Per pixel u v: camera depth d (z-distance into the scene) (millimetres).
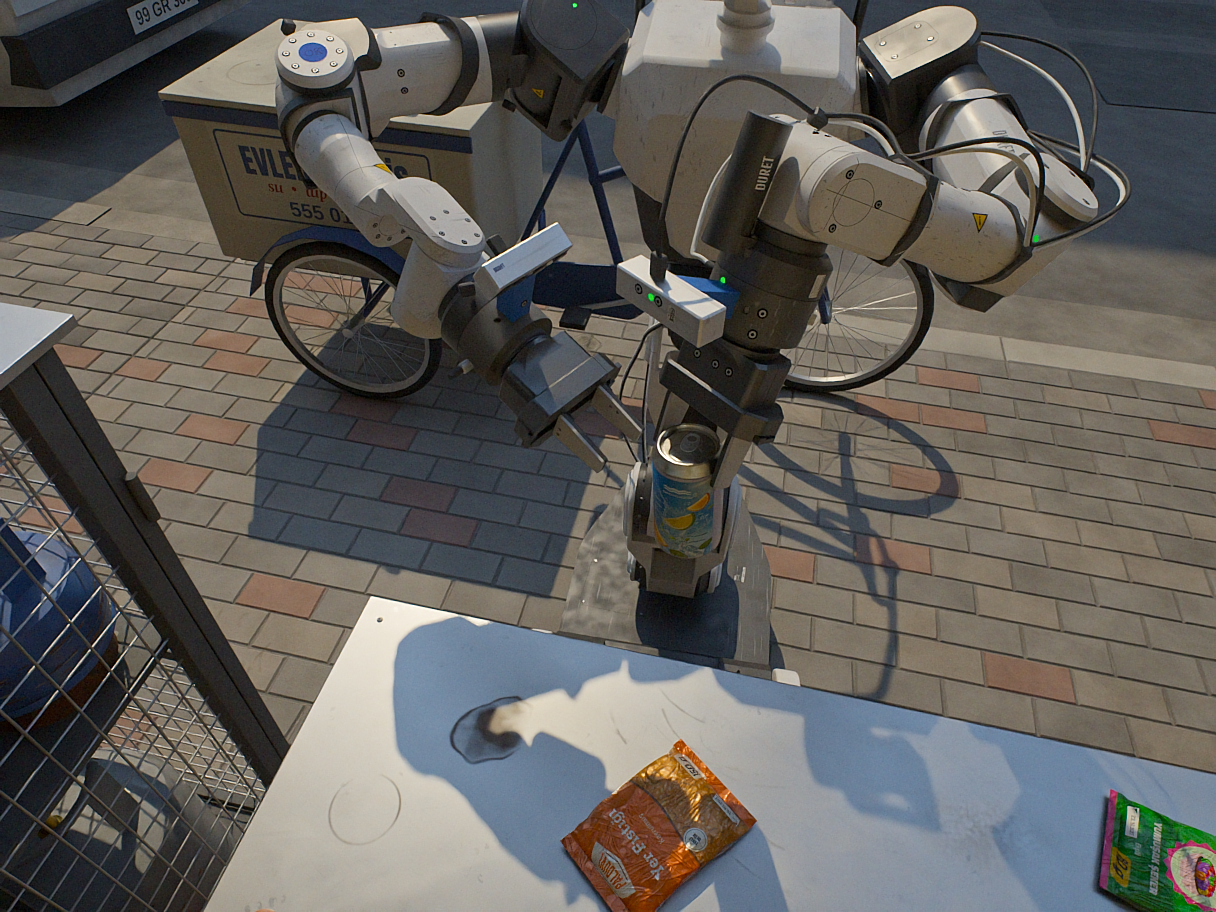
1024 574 2059
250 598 1956
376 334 2729
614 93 931
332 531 2111
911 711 918
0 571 816
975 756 881
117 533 859
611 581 1808
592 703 916
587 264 2355
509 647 966
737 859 800
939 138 816
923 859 804
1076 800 849
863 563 2078
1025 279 696
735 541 1898
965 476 2311
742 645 1697
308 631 1894
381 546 2079
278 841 803
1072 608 1987
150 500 883
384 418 2429
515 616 1935
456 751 872
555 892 775
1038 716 1780
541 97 969
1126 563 2095
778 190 575
